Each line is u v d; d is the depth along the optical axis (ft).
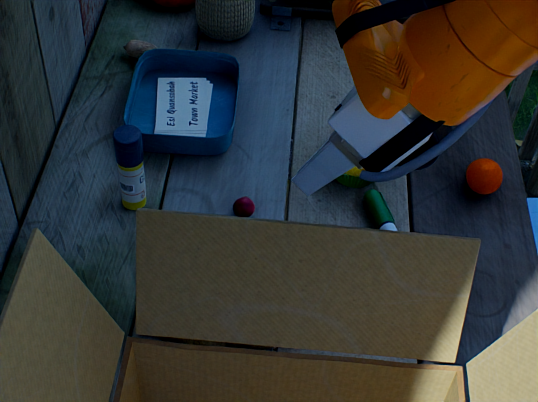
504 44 1.496
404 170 1.764
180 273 1.724
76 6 3.281
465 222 2.893
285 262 1.703
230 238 1.684
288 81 3.387
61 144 3.039
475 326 2.584
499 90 1.618
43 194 2.859
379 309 1.744
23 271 1.460
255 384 1.893
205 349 1.798
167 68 3.379
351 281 1.717
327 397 1.916
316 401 1.933
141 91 3.269
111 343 1.716
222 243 1.689
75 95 3.238
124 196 2.789
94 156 3.006
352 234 1.669
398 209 2.918
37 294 1.489
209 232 1.679
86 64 3.378
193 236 1.685
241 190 2.935
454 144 3.177
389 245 1.677
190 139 2.969
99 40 3.498
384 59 1.528
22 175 2.800
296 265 1.705
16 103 2.671
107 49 3.458
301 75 3.419
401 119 1.690
